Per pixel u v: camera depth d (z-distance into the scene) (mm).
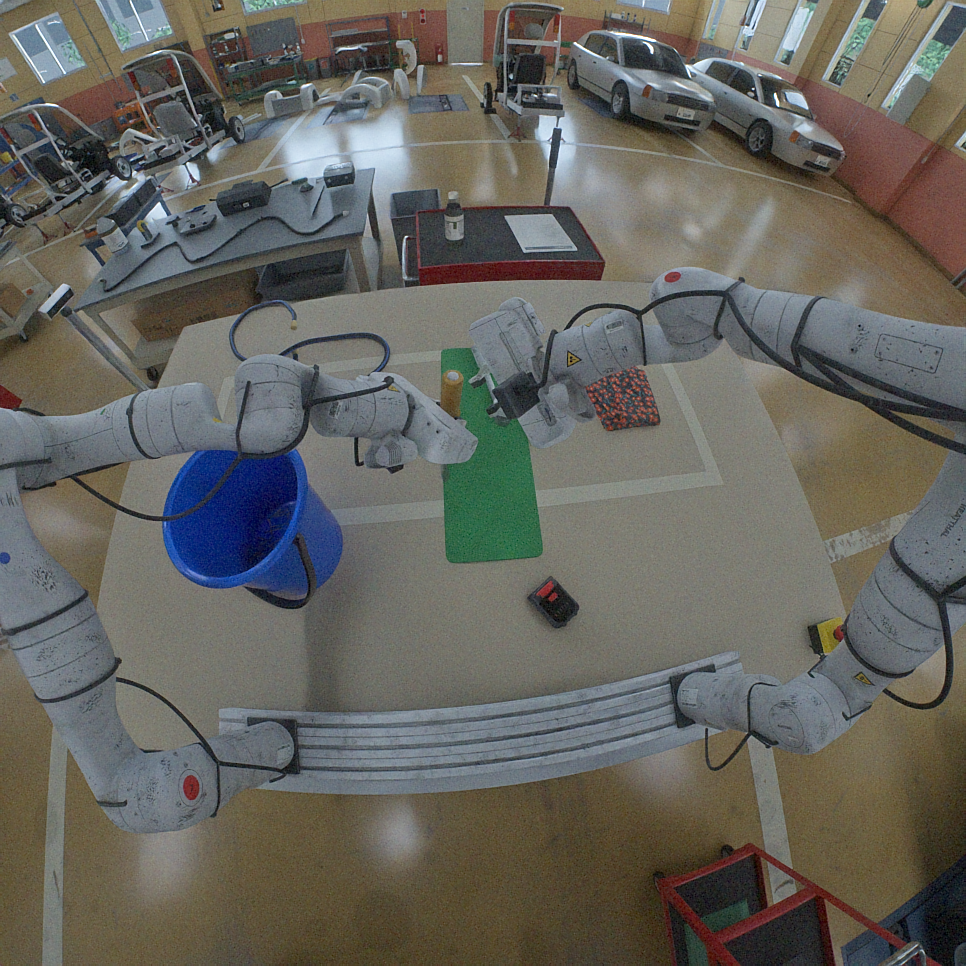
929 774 1023
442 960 839
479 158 3609
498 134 4106
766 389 2104
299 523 507
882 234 3945
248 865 962
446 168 3445
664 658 662
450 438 472
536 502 808
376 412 436
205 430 303
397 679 644
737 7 5229
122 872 855
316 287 1982
